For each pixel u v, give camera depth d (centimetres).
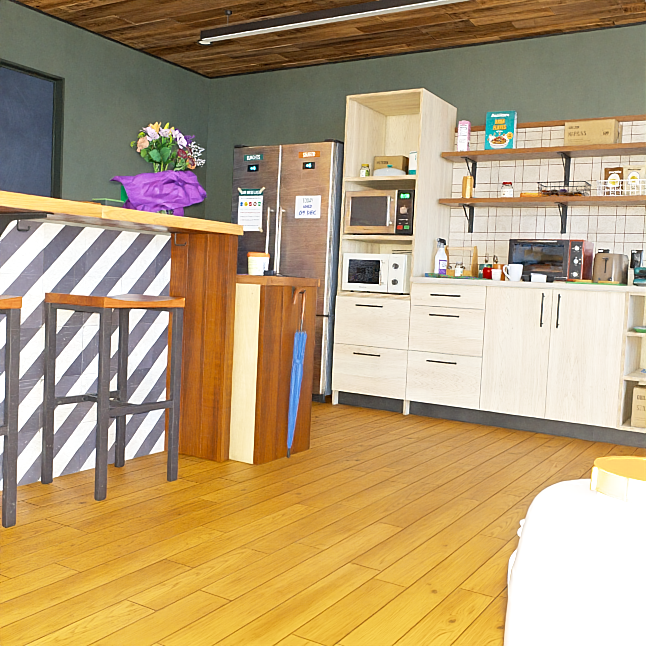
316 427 433.0
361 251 533.6
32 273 288.2
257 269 373.0
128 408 284.7
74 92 520.2
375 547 241.8
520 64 501.1
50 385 292.6
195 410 347.4
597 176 476.4
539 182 471.2
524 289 443.2
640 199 439.4
